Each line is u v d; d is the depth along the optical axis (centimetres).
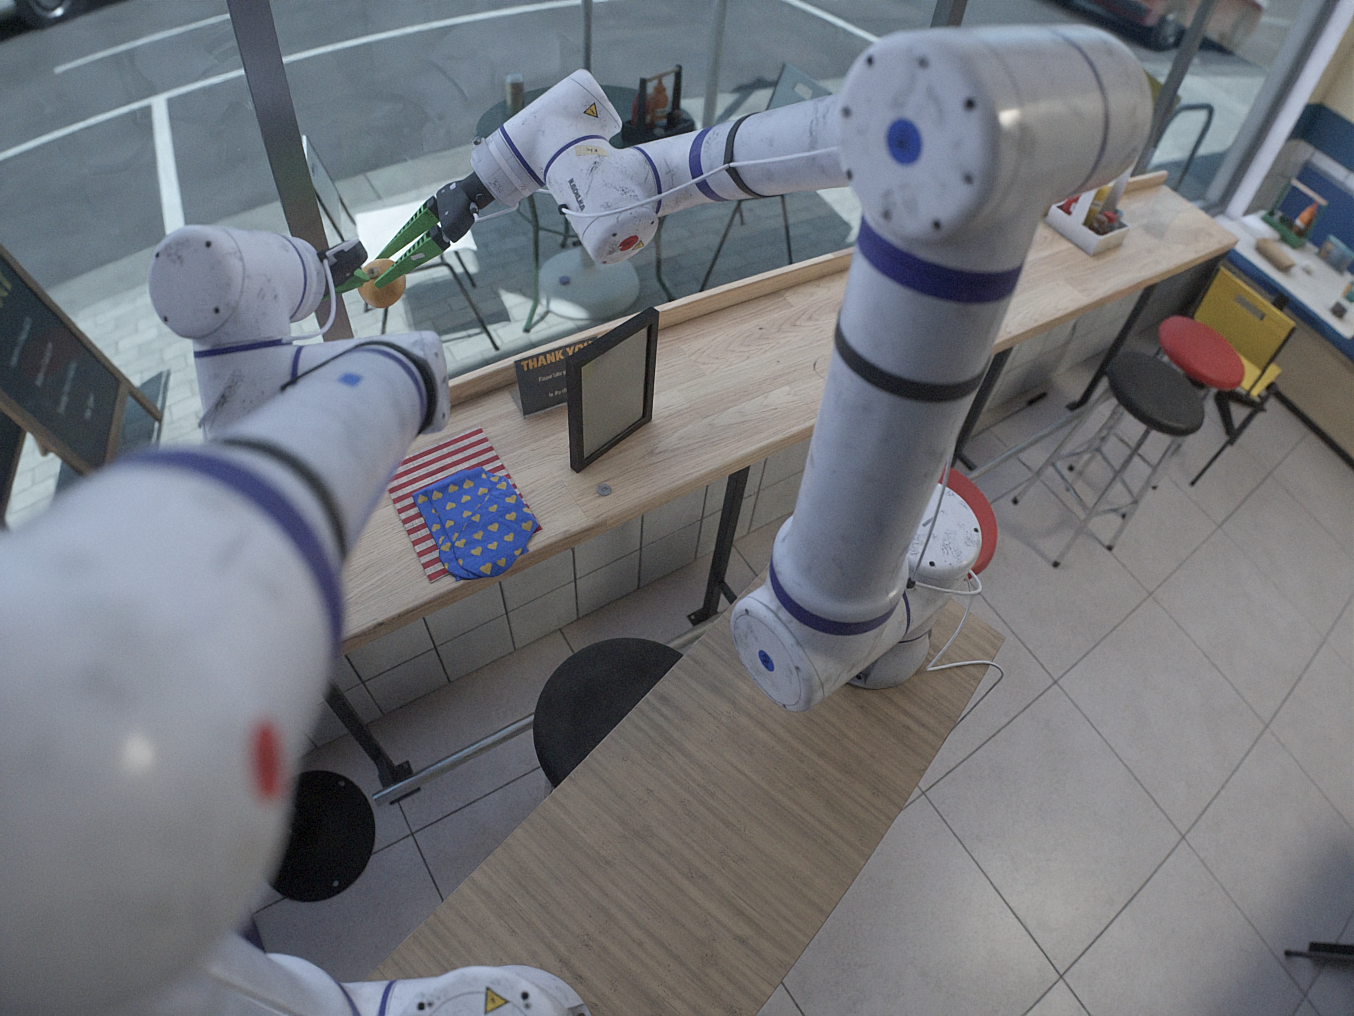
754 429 124.5
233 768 16.2
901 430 58.2
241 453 29.6
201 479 22.7
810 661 82.1
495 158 88.4
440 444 117.8
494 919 86.2
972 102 37.1
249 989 33.2
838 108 44.5
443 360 70.5
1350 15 209.8
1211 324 227.1
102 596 15.0
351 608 99.3
